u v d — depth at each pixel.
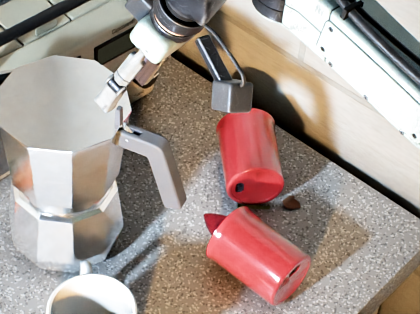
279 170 1.278
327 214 1.309
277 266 1.182
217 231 1.209
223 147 1.306
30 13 1.286
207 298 1.223
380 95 0.822
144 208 1.298
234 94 0.917
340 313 1.221
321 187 1.335
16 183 1.153
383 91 0.817
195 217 1.294
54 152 1.077
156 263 1.249
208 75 1.467
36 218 1.169
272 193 1.297
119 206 1.216
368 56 0.812
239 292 1.231
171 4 0.922
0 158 1.271
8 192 1.300
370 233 1.295
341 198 1.326
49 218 1.167
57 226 1.171
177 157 1.351
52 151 1.076
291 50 1.337
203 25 0.929
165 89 1.424
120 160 1.162
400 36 0.819
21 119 1.097
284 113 1.407
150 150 1.098
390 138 1.305
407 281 1.423
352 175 1.351
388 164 1.331
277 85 1.387
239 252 1.198
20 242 1.212
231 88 0.915
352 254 1.274
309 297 1.232
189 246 1.267
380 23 0.822
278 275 1.179
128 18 1.289
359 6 0.819
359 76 0.829
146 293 1.222
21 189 1.153
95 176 1.126
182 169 1.340
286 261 1.183
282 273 1.178
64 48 1.249
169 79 1.436
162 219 1.289
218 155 1.358
